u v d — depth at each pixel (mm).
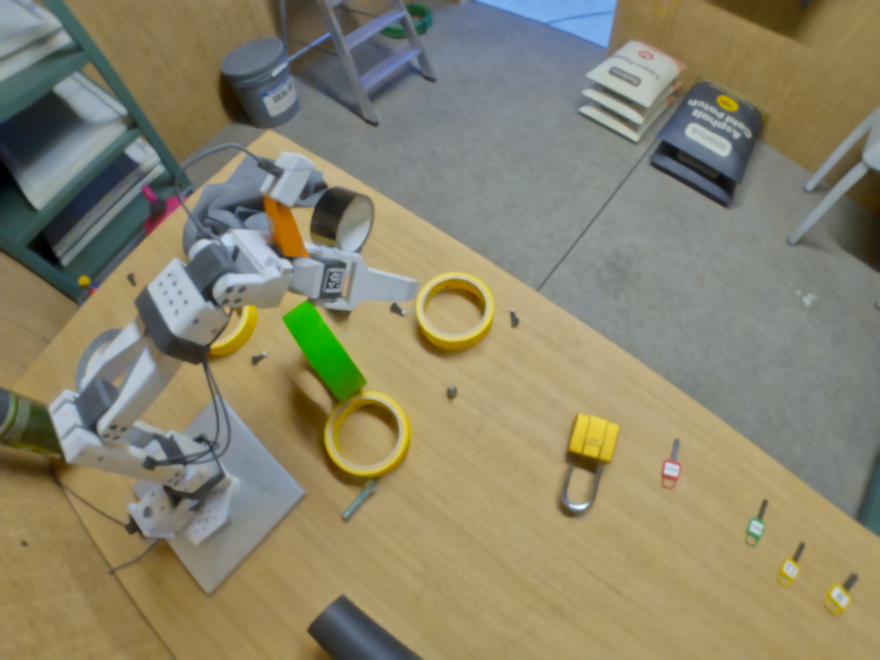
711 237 1653
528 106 2016
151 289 280
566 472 473
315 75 2248
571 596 429
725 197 1667
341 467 481
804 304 1502
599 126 1939
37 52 884
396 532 471
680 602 412
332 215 550
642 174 1804
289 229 323
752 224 1671
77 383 514
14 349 680
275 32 1991
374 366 554
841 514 426
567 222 1715
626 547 445
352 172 1898
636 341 1493
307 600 442
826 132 1595
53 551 405
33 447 437
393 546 464
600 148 1877
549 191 1785
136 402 275
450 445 508
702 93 1674
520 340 556
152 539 414
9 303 801
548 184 1801
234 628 429
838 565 403
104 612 394
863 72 1351
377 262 617
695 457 479
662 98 1813
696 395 1397
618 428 480
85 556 442
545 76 2116
